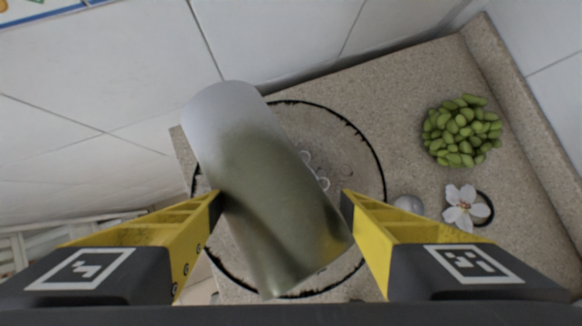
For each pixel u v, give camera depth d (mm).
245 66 327
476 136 351
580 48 299
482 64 406
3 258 554
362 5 297
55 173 429
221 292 331
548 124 354
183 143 364
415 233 99
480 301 54
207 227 122
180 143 364
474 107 353
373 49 424
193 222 103
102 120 324
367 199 132
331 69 440
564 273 363
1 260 549
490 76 401
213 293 1124
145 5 191
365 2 290
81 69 229
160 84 295
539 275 67
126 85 274
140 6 191
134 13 194
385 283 88
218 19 232
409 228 98
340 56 405
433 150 367
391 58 409
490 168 385
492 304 52
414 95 400
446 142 352
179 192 1141
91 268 68
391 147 382
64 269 68
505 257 75
